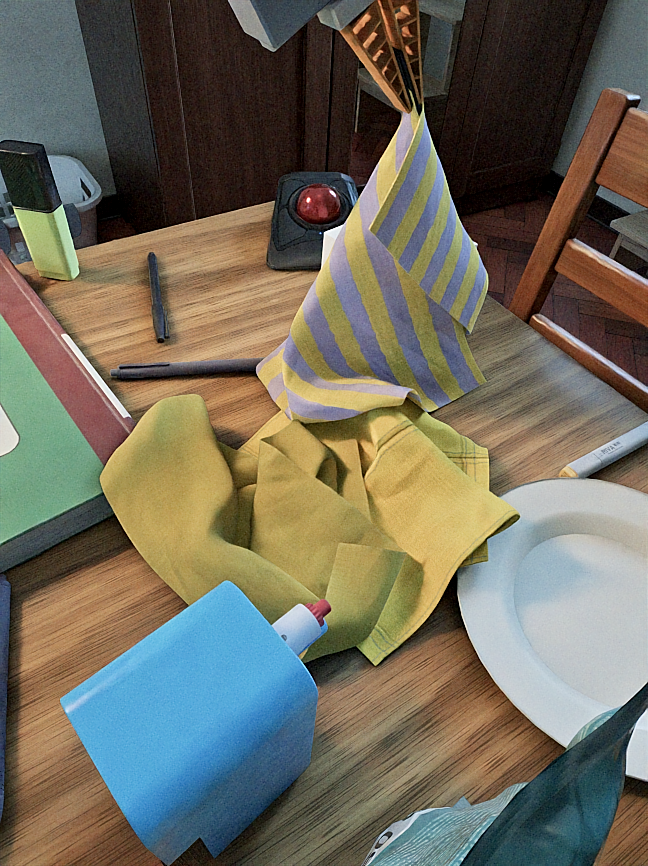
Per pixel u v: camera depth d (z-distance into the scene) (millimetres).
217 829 239
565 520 395
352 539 374
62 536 382
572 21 1836
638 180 596
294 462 417
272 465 402
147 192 1680
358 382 440
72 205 1630
